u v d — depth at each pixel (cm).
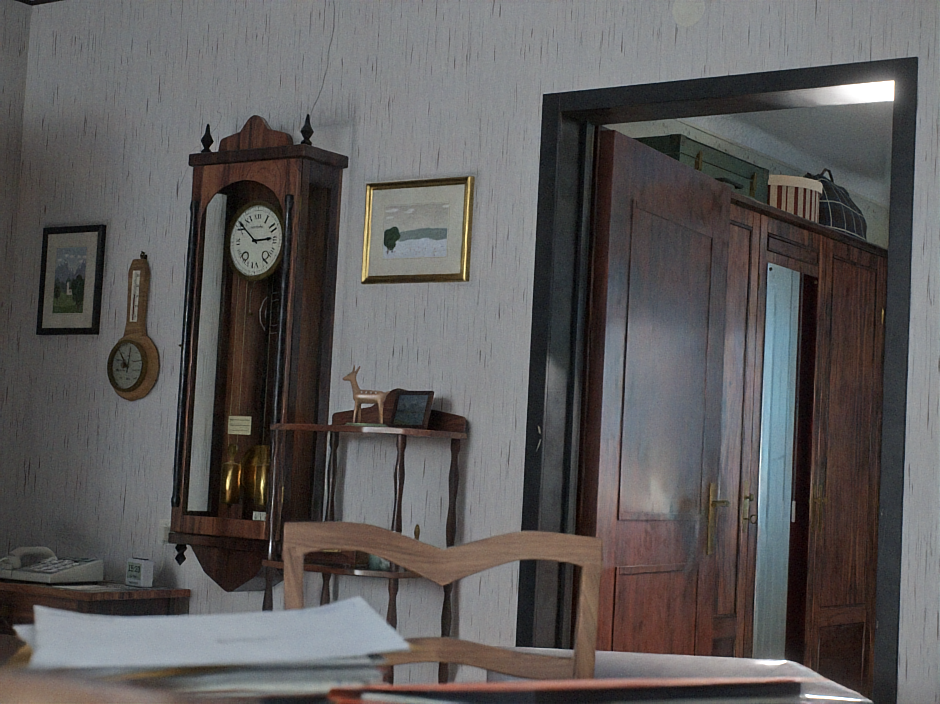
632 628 451.0
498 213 430.7
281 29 478.7
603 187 437.9
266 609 425.4
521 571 416.0
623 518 444.1
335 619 167.4
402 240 445.8
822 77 382.1
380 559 410.2
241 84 485.6
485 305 430.5
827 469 617.4
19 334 530.3
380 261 449.3
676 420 476.2
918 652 359.1
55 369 519.5
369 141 456.8
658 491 465.5
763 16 393.0
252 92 482.9
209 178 463.9
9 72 533.7
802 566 597.6
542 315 419.1
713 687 134.3
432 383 437.8
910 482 363.4
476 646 225.4
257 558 447.1
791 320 589.8
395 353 445.5
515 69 431.6
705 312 494.7
